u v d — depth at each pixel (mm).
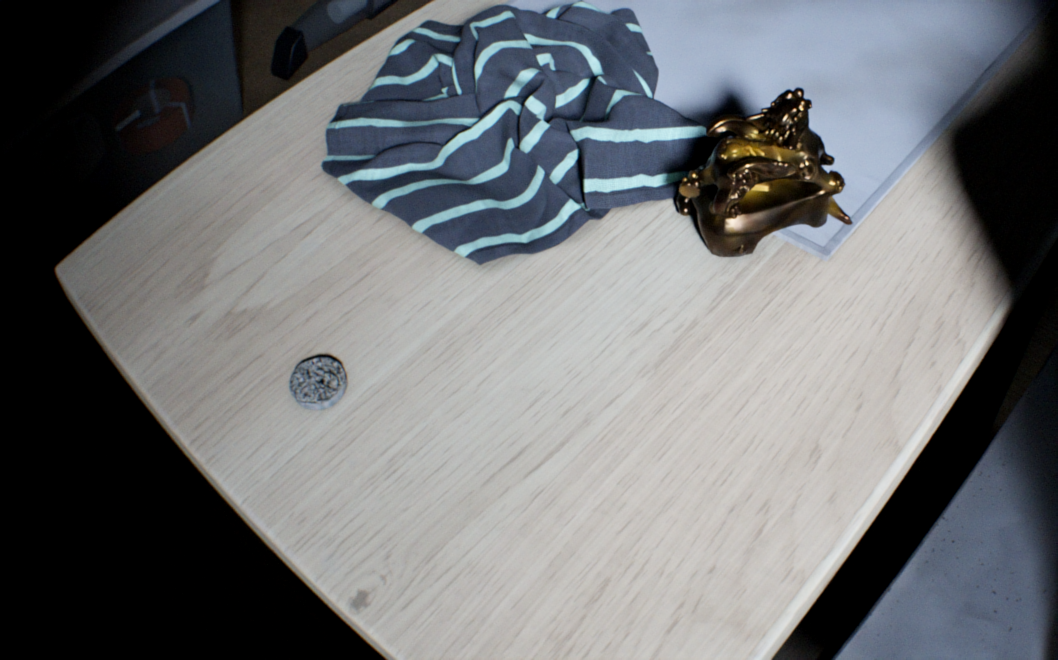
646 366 439
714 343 451
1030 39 672
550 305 459
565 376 431
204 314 433
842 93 593
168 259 456
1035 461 461
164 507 1164
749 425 421
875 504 400
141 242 463
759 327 460
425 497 379
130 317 425
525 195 508
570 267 478
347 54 599
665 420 419
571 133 503
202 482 1207
